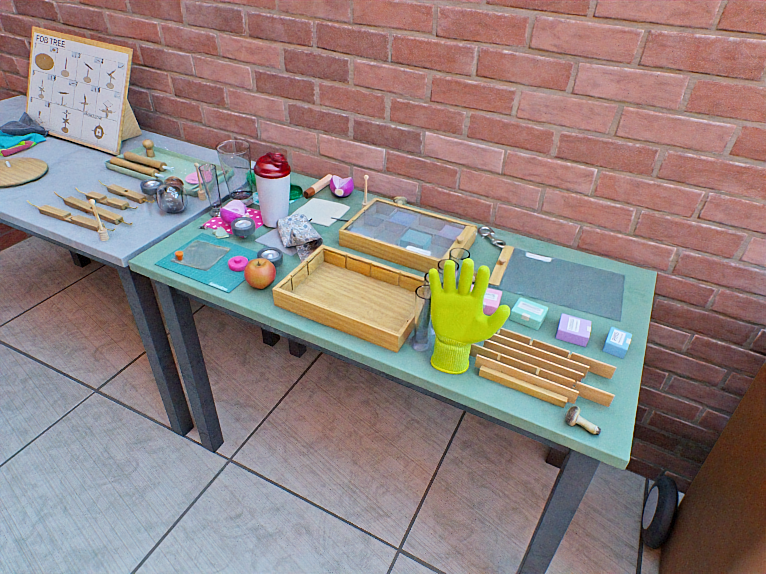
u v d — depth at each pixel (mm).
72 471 1635
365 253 1291
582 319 1082
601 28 1075
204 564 1428
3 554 1440
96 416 1799
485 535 1516
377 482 1634
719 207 1154
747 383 1347
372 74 1359
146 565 1423
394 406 1872
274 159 1249
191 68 1630
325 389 1924
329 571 1422
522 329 1089
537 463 1709
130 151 1663
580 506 1598
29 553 1442
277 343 2105
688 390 1438
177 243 1297
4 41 1975
